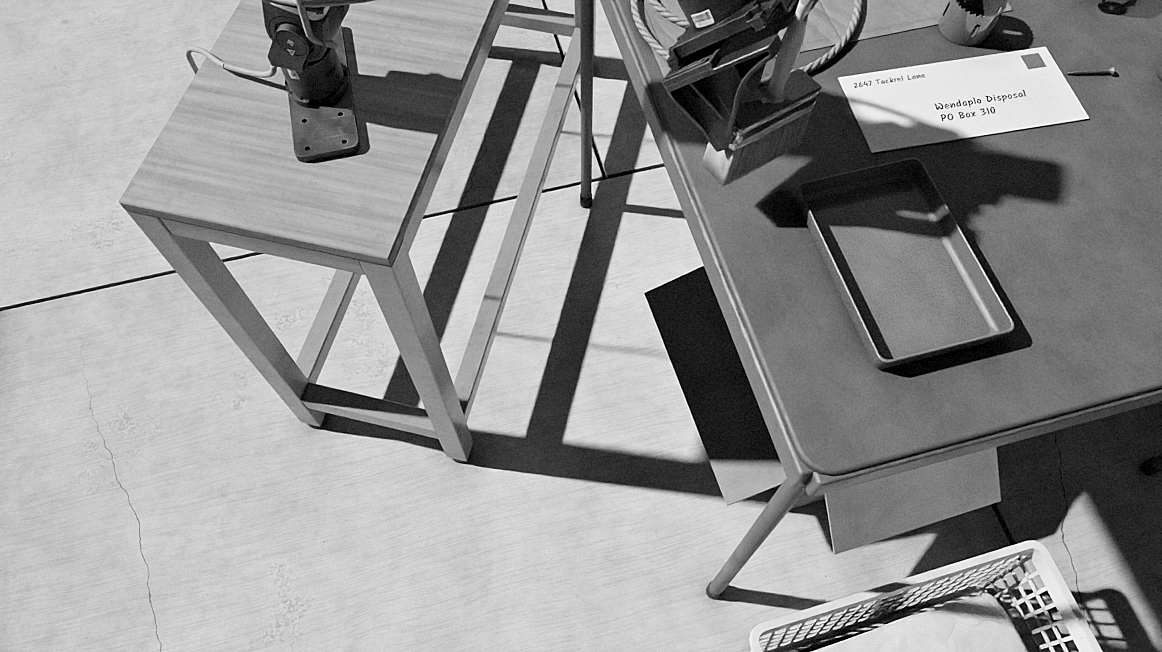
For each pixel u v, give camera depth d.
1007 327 0.744
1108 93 0.895
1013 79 0.902
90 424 1.486
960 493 1.265
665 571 1.365
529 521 1.403
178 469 1.447
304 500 1.421
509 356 1.545
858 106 0.885
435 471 1.444
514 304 1.596
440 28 1.004
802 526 1.398
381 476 1.440
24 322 1.581
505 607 1.340
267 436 1.474
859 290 0.779
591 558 1.375
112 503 1.420
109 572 1.367
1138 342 0.757
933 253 0.797
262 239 0.888
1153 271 0.792
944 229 0.805
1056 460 1.449
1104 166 0.850
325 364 1.539
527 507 1.414
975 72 0.906
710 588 1.314
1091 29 0.939
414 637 1.319
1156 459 1.403
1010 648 1.184
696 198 0.835
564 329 1.570
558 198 1.709
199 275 1.007
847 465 0.705
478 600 1.345
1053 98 0.889
